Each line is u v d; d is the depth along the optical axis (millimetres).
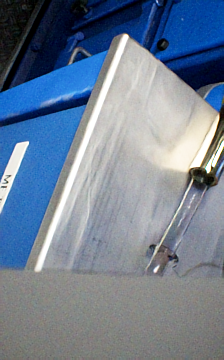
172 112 256
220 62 544
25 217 244
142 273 239
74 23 1111
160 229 248
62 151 246
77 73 266
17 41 1152
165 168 251
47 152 259
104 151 225
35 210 239
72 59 876
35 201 244
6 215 263
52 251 205
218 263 280
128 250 233
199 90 545
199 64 565
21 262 227
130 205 235
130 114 236
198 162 253
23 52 1254
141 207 239
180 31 590
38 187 248
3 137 322
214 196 278
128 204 234
